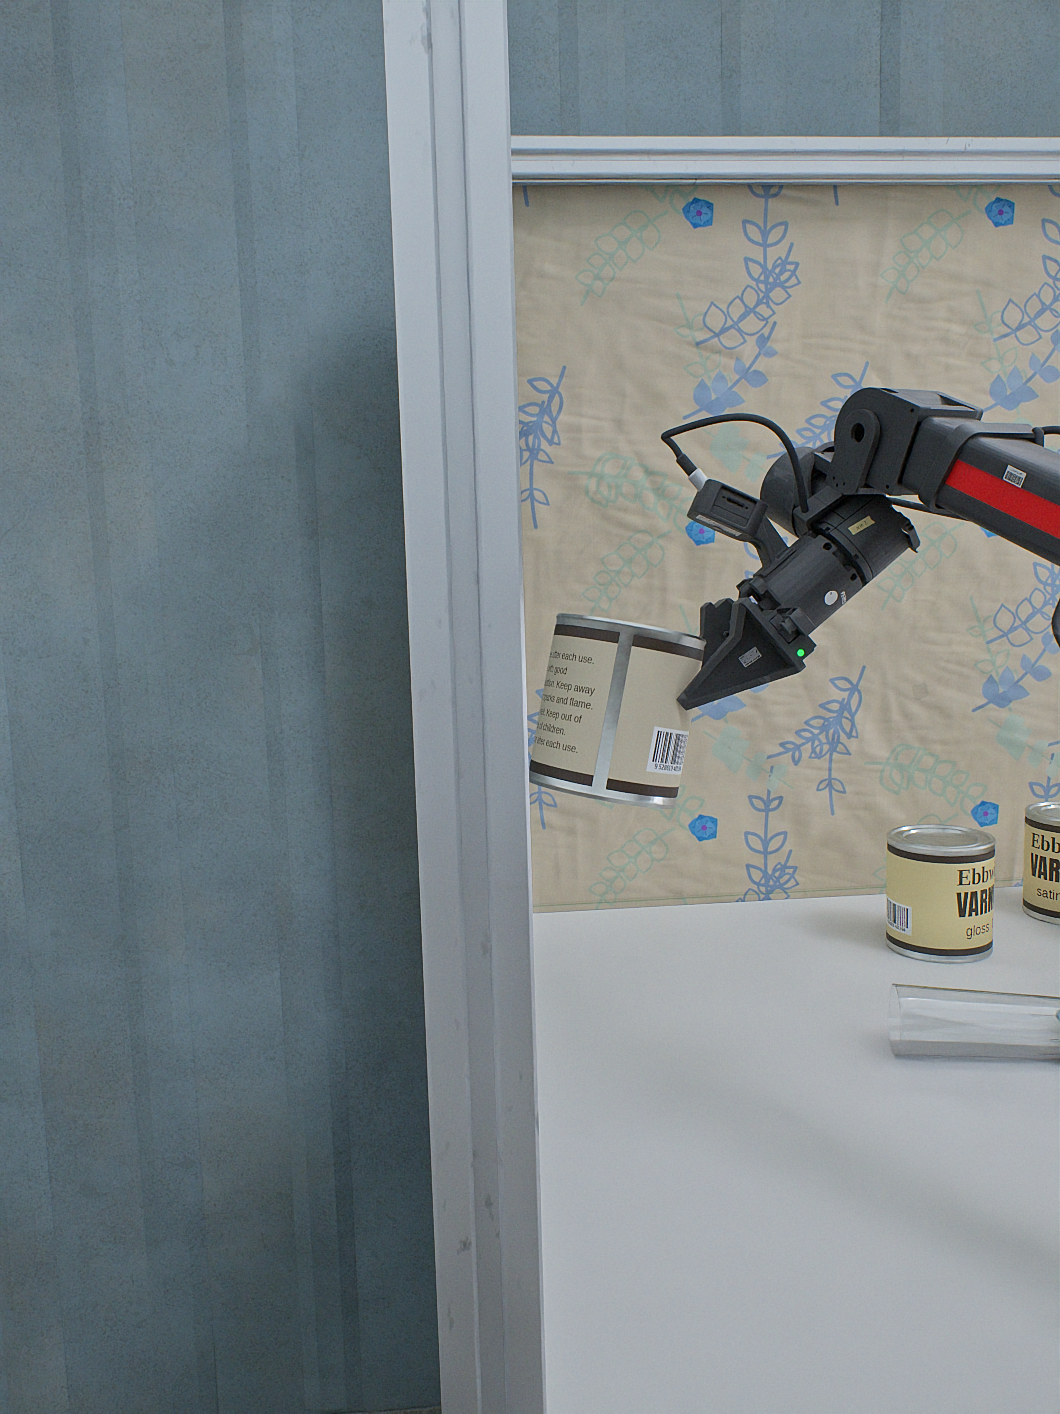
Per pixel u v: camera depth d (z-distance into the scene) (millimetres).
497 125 372
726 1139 839
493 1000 412
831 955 1213
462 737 406
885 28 1406
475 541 398
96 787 1461
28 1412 1556
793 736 1388
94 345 1385
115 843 1471
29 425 1398
